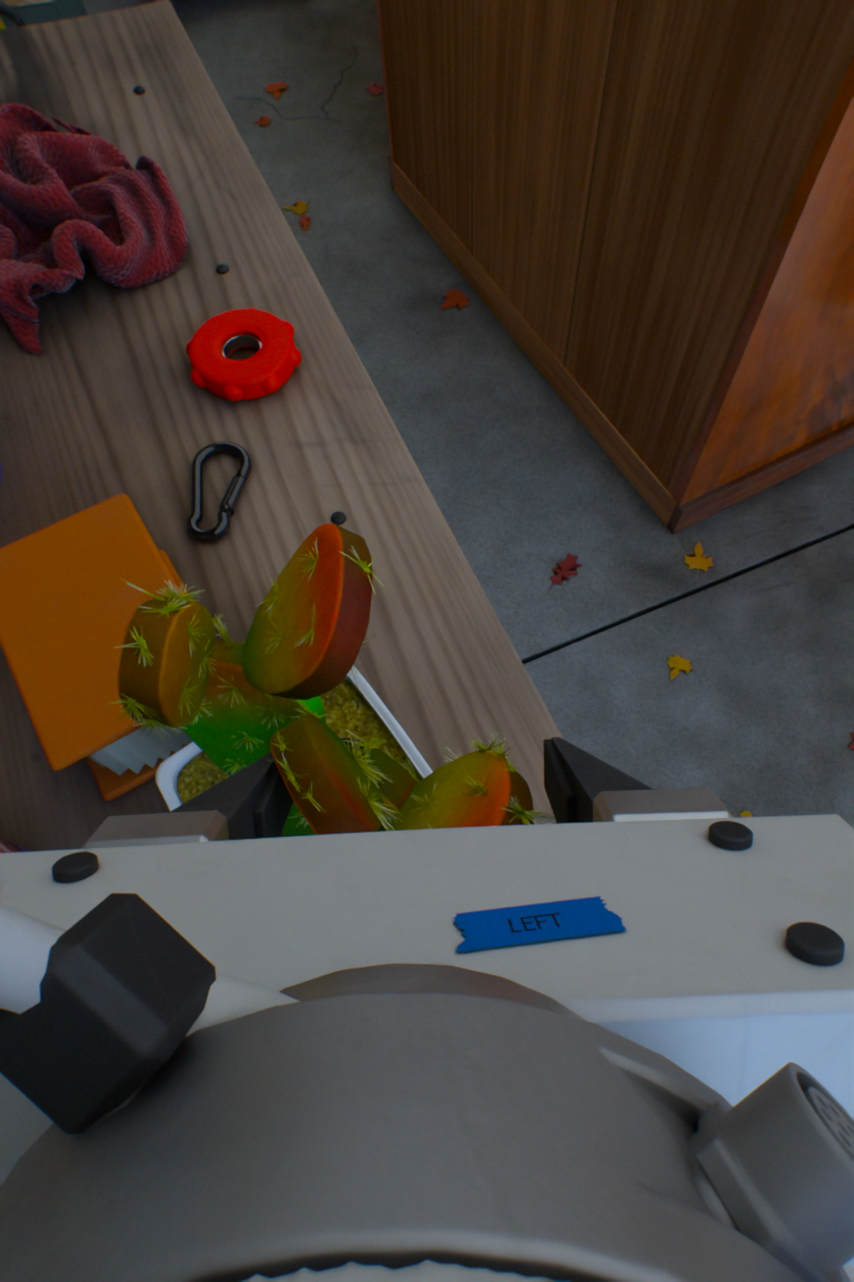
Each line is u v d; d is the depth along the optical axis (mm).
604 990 83
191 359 415
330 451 402
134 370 431
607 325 1288
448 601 360
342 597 175
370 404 415
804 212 852
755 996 82
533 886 103
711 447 1206
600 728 1235
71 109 538
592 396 1433
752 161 883
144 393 423
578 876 105
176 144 519
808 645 1287
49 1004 54
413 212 1790
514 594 1350
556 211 1275
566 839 114
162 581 311
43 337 445
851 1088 84
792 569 1350
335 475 395
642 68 972
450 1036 55
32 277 415
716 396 1115
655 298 1145
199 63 559
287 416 413
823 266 954
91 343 441
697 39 883
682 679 1267
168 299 455
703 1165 54
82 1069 54
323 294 453
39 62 560
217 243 475
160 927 61
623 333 1257
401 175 1758
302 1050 55
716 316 1047
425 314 1658
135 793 325
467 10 1254
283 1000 64
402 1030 56
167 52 565
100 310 453
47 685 293
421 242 1757
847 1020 82
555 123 1174
